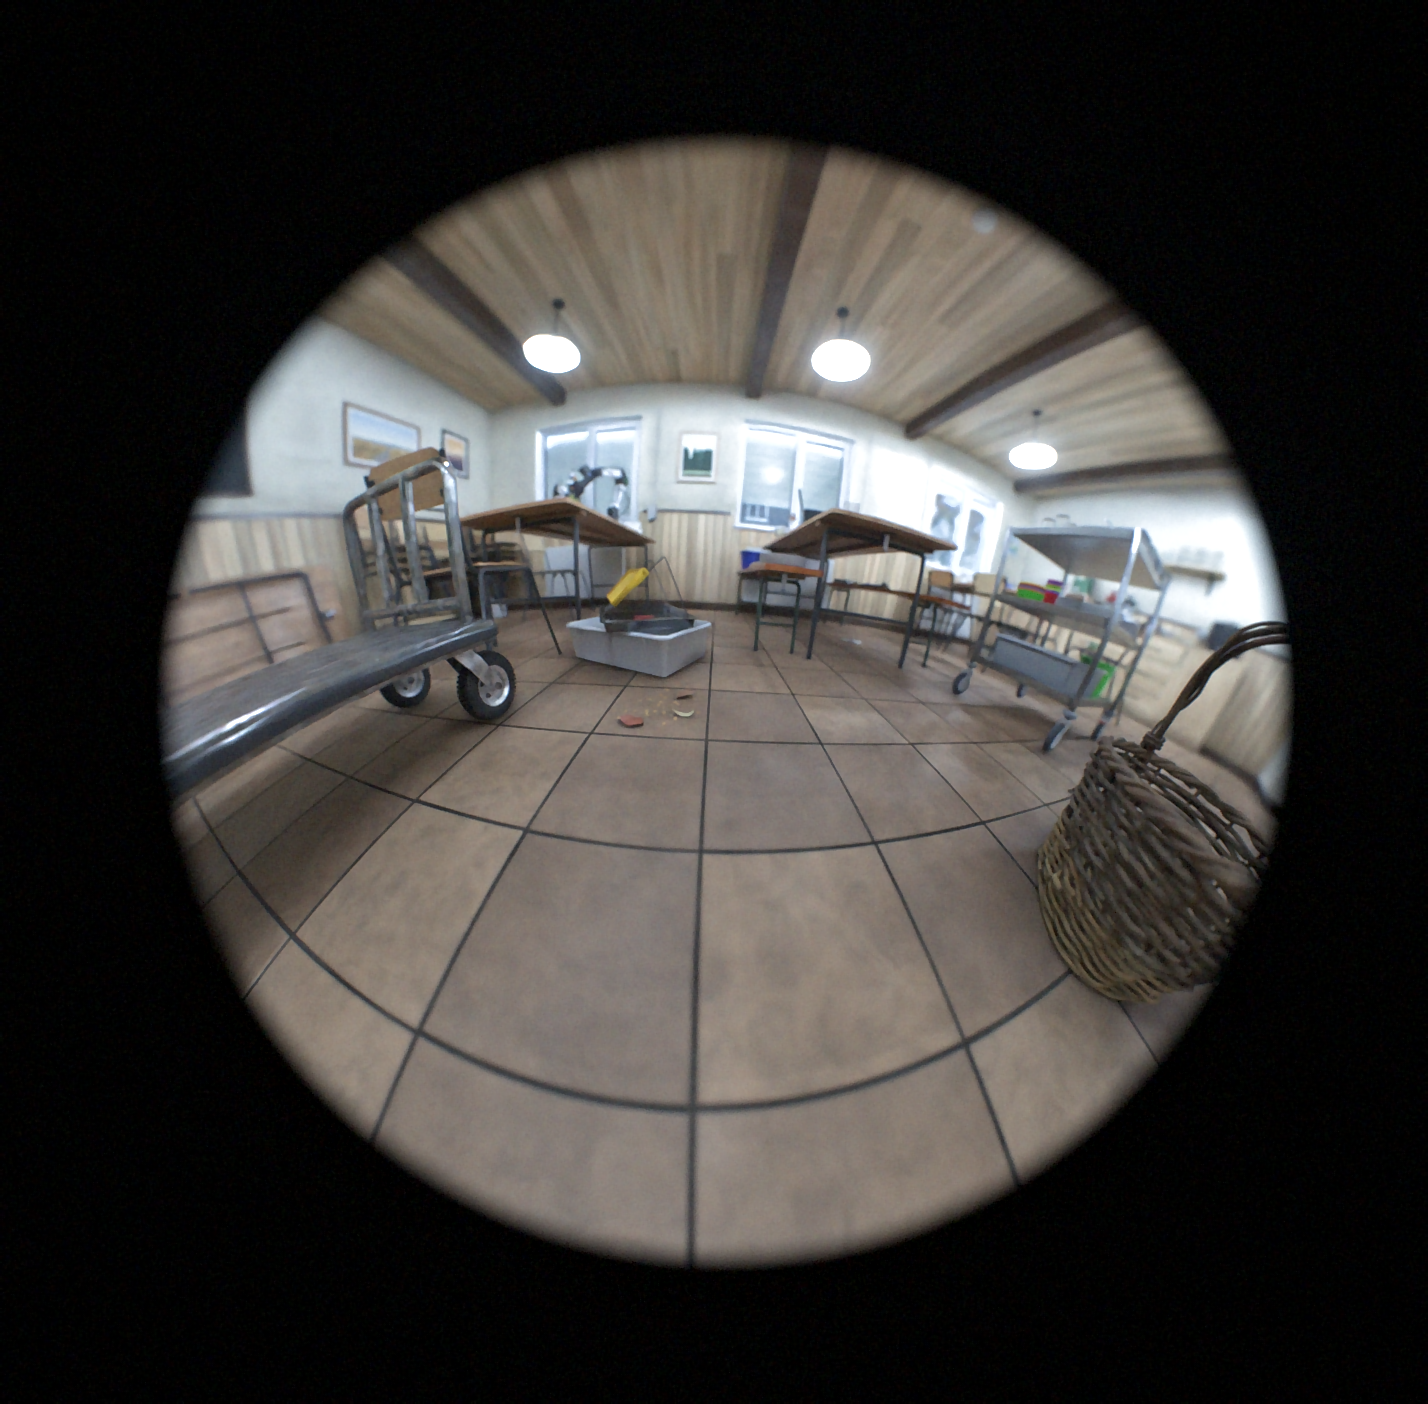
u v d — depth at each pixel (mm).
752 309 902
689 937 257
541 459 2086
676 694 866
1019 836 360
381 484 284
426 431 1092
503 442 1849
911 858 356
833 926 271
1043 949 173
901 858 358
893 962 219
